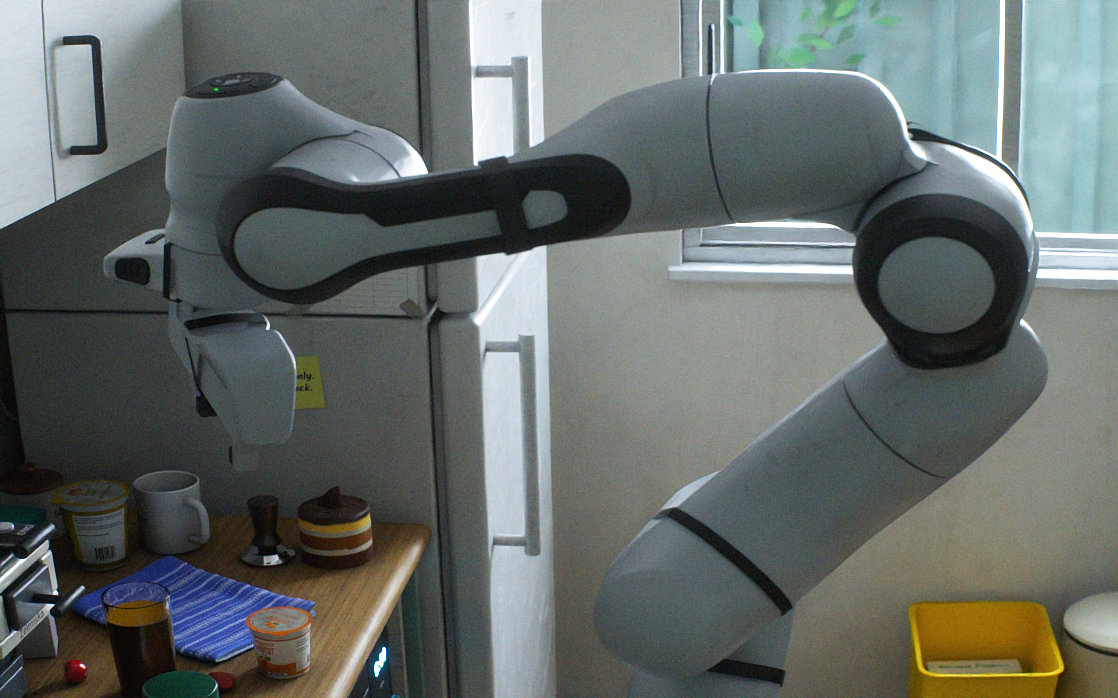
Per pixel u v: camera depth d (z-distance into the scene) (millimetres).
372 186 1067
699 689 1239
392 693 2180
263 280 1087
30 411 2237
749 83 1063
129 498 2262
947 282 991
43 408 2233
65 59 1671
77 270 2161
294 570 2045
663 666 1136
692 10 2847
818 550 1146
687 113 1060
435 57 2018
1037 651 3002
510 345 2165
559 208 1053
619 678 3242
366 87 2039
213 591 1958
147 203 2120
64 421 2236
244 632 1850
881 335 2959
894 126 1051
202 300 1204
